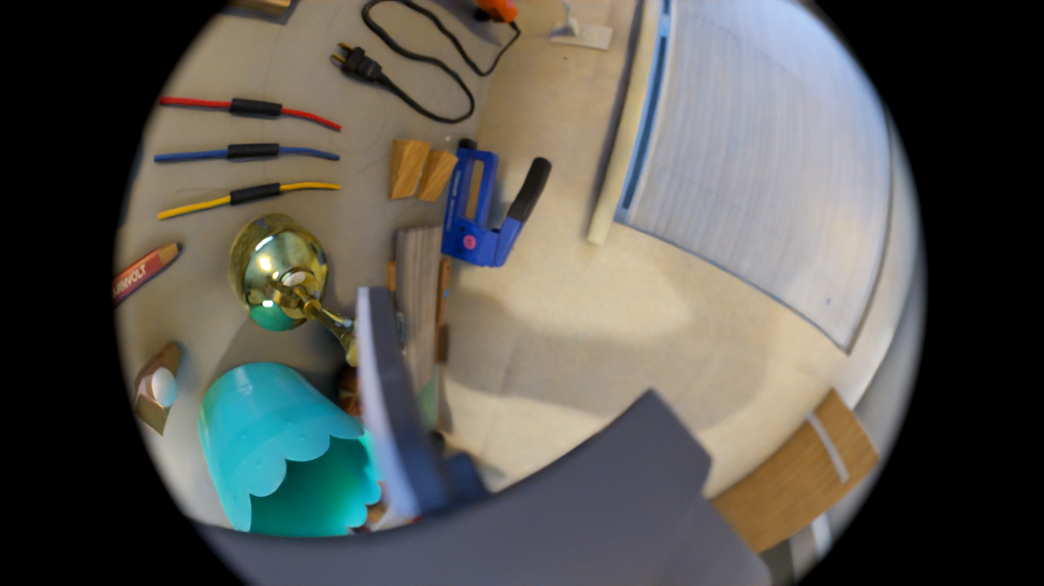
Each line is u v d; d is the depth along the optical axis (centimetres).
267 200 9.7
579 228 39.9
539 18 26.4
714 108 26.6
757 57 14.6
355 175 17.5
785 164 23.0
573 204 38.9
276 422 7.7
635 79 25.7
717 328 36.4
